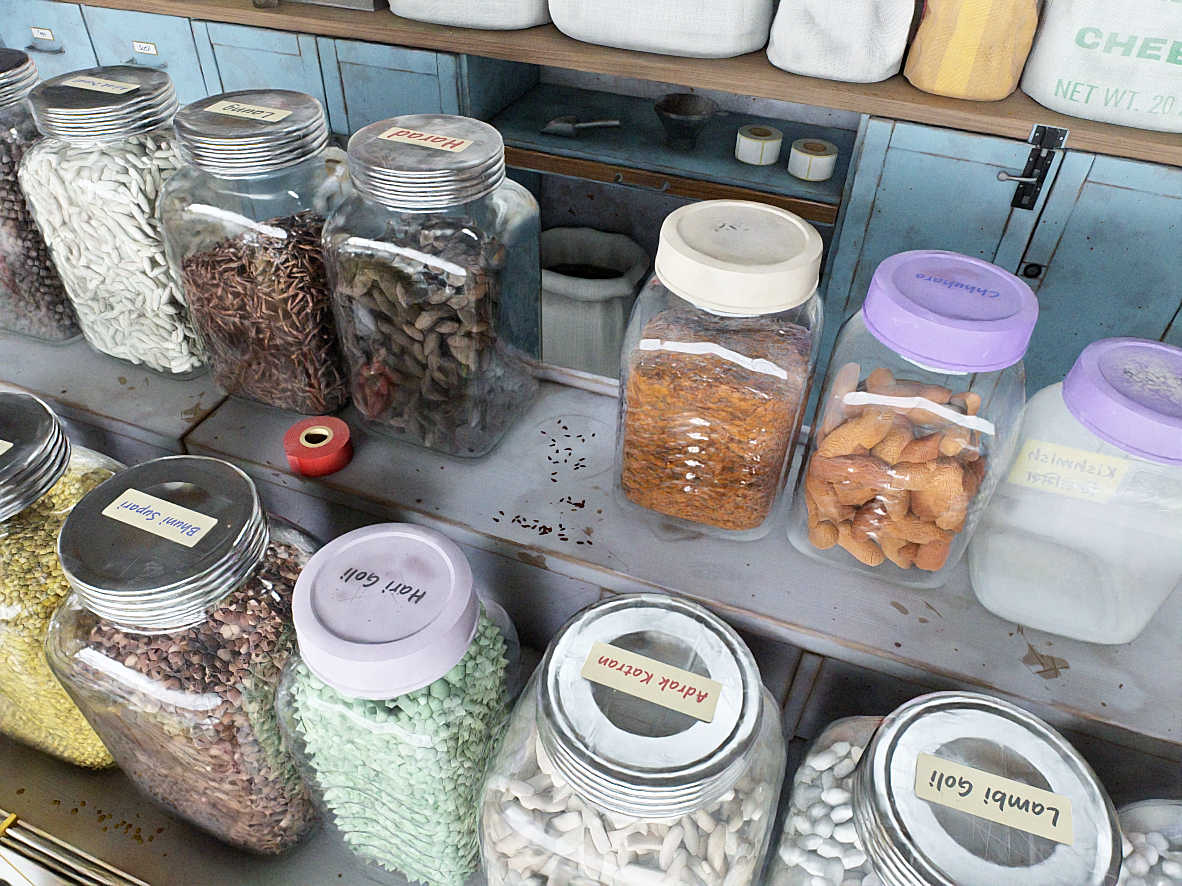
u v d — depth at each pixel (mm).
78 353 614
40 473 385
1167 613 457
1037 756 282
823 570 475
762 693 298
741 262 391
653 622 321
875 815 266
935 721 292
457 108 1688
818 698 483
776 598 459
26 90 538
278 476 531
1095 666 430
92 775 480
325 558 339
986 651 435
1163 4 1222
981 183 1426
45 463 389
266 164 457
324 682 320
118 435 581
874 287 397
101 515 355
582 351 2046
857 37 1392
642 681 300
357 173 433
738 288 389
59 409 579
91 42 1933
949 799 269
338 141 1839
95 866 410
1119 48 1269
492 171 440
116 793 473
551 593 512
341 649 306
